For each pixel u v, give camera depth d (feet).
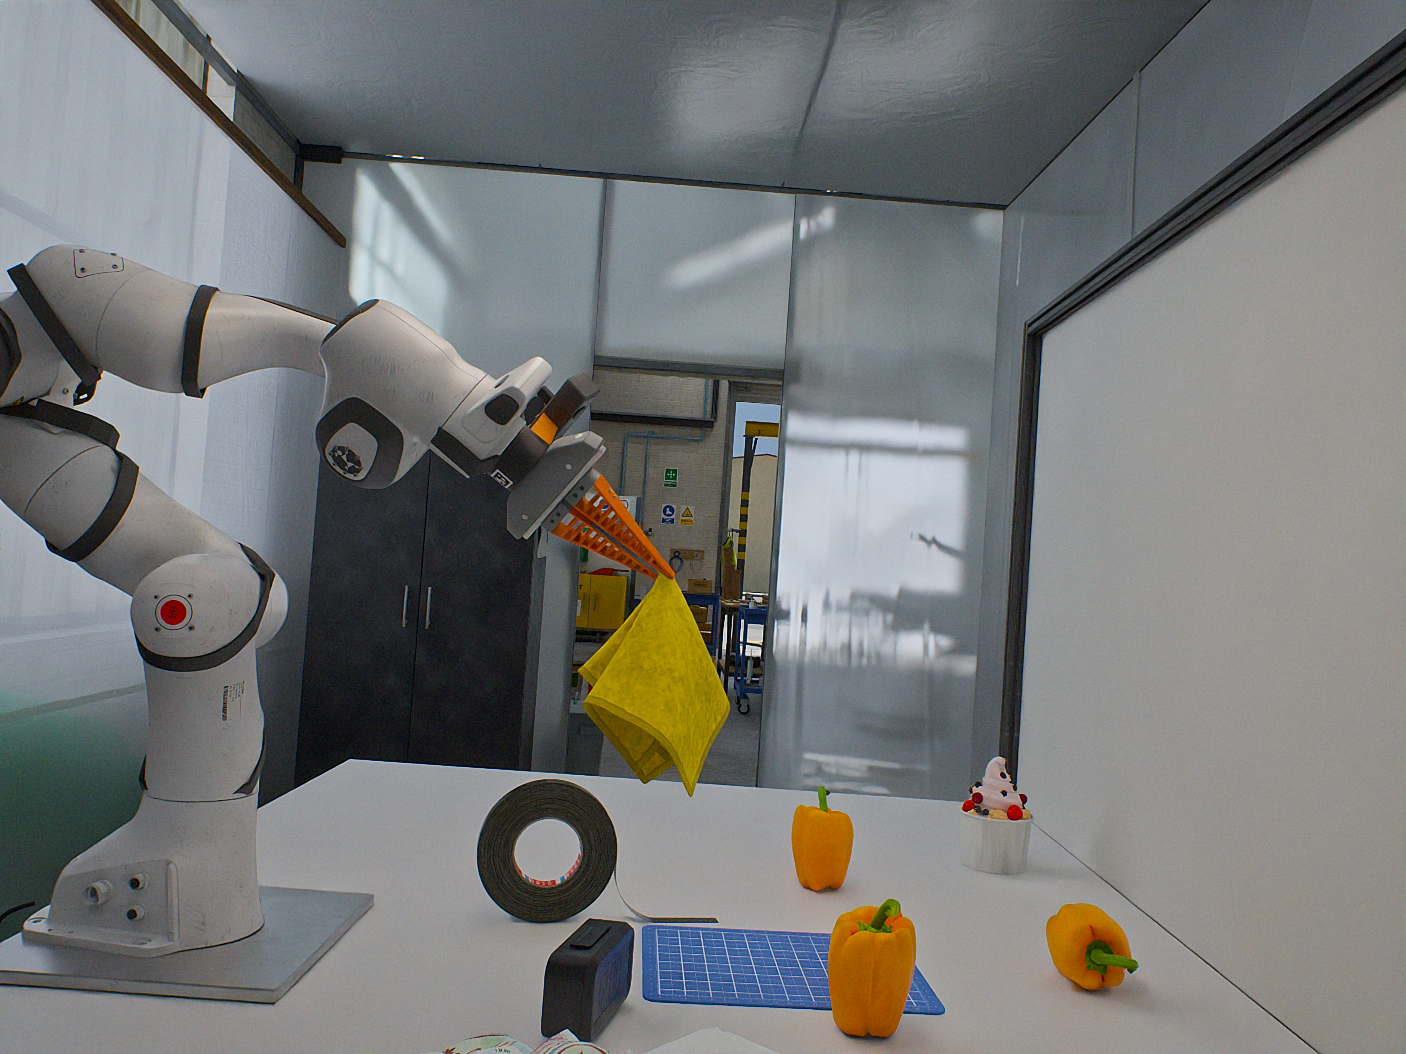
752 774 22.035
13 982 3.309
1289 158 3.969
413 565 14.907
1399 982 3.101
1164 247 5.085
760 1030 3.354
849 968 3.289
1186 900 4.462
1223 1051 3.431
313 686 14.804
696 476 54.657
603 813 4.247
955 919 4.582
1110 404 5.719
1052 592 6.473
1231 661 4.217
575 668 29.884
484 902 4.388
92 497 3.628
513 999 3.460
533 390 3.202
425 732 14.844
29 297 3.381
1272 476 4.001
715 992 3.605
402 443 3.343
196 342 3.426
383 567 14.890
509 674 14.913
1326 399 3.678
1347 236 3.618
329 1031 3.148
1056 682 6.288
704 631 48.672
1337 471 3.584
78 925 3.617
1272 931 3.791
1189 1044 3.467
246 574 3.687
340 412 3.315
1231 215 4.473
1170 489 4.891
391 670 14.852
